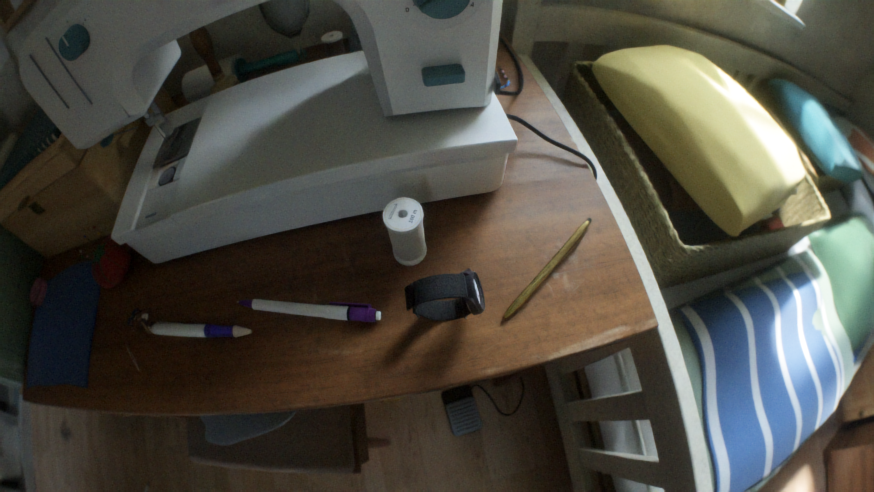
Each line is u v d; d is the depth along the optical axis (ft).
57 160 0.595
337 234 0.982
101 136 0.556
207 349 0.827
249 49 1.469
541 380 3.055
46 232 0.839
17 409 2.163
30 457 2.017
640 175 1.305
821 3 0.920
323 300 0.893
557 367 2.076
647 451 1.294
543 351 0.820
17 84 0.692
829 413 1.006
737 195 0.975
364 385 0.793
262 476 2.636
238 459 1.479
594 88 1.870
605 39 1.639
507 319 0.861
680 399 0.879
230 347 0.832
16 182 0.543
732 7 1.377
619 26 1.543
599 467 1.527
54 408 2.604
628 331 0.832
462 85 0.765
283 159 0.802
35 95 0.319
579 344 0.824
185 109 0.969
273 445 1.530
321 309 0.845
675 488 0.848
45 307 0.869
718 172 1.025
